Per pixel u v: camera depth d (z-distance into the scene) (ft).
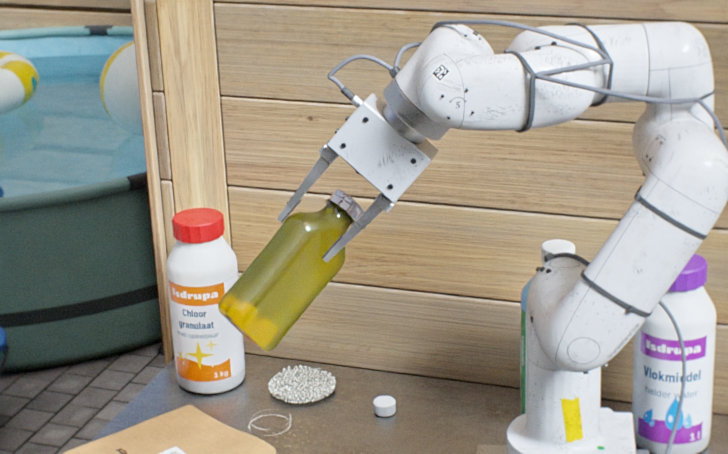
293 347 6.736
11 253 12.645
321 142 6.312
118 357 13.381
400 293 6.442
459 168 6.133
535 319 5.050
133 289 13.141
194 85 6.429
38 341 12.956
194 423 6.179
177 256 6.291
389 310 6.491
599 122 5.859
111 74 14.601
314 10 6.106
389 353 6.570
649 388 5.730
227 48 6.307
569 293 4.847
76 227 12.744
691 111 4.908
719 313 5.964
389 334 6.535
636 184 5.891
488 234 6.194
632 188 5.902
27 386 12.899
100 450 6.029
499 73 4.676
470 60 4.705
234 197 6.560
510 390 6.378
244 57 6.295
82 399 12.636
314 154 6.344
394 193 5.041
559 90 4.694
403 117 4.907
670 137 4.766
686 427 5.740
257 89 6.328
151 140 6.565
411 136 4.974
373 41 6.063
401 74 4.941
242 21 6.237
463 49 4.791
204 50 6.350
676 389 5.679
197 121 6.488
